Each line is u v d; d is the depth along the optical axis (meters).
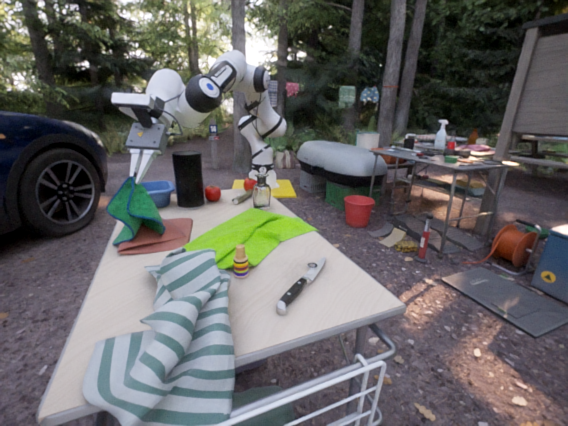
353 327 0.471
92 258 1.970
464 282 1.747
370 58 7.206
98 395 0.335
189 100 0.762
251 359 0.406
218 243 0.725
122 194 0.653
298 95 8.332
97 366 0.379
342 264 0.651
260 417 0.827
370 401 0.552
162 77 0.778
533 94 2.033
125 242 0.697
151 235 0.739
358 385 0.585
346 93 5.134
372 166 2.827
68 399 0.340
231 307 0.503
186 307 0.392
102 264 0.634
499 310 1.499
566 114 1.876
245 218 0.912
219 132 11.587
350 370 0.428
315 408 1.003
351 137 7.762
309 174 3.652
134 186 0.672
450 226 2.481
